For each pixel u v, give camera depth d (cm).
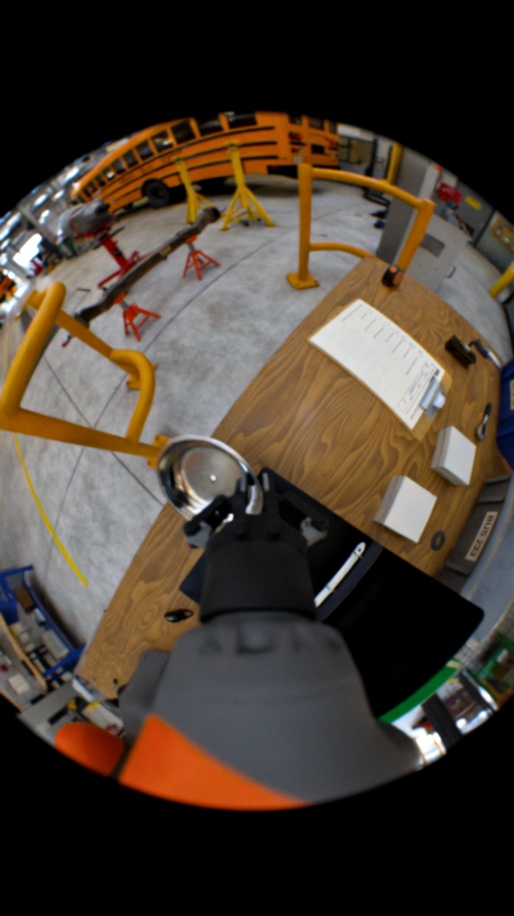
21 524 153.3
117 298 101.8
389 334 34.3
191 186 90.8
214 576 10.5
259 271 135.2
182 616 33.5
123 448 83.4
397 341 34.0
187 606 34.8
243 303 132.2
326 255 129.8
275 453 35.6
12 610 74.5
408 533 27.0
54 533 138.9
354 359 34.9
